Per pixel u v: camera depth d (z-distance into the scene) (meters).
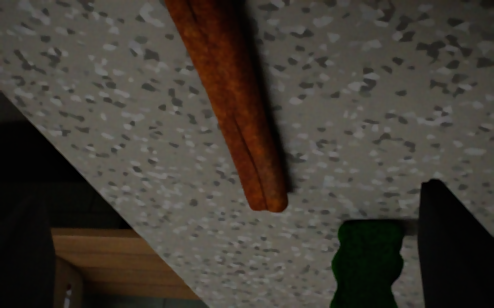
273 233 0.208
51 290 0.107
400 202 0.178
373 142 0.156
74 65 0.150
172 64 0.144
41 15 0.137
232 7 0.122
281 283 0.243
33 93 0.162
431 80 0.134
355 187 0.175
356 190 0.176
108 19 0.135
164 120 0.163
